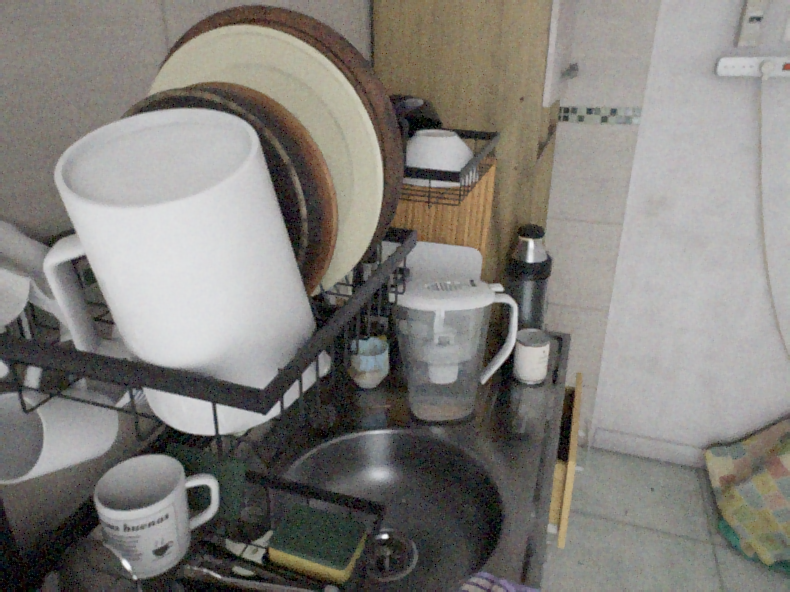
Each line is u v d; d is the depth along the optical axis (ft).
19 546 2.174
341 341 3.728
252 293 1.233
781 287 6.692
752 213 6.493
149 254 1.087
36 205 2.054
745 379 7.207
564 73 4.844
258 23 1.923
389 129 1.903
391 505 3.807
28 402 2.006
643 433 7.889
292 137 1.654
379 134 1.926
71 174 1.153
